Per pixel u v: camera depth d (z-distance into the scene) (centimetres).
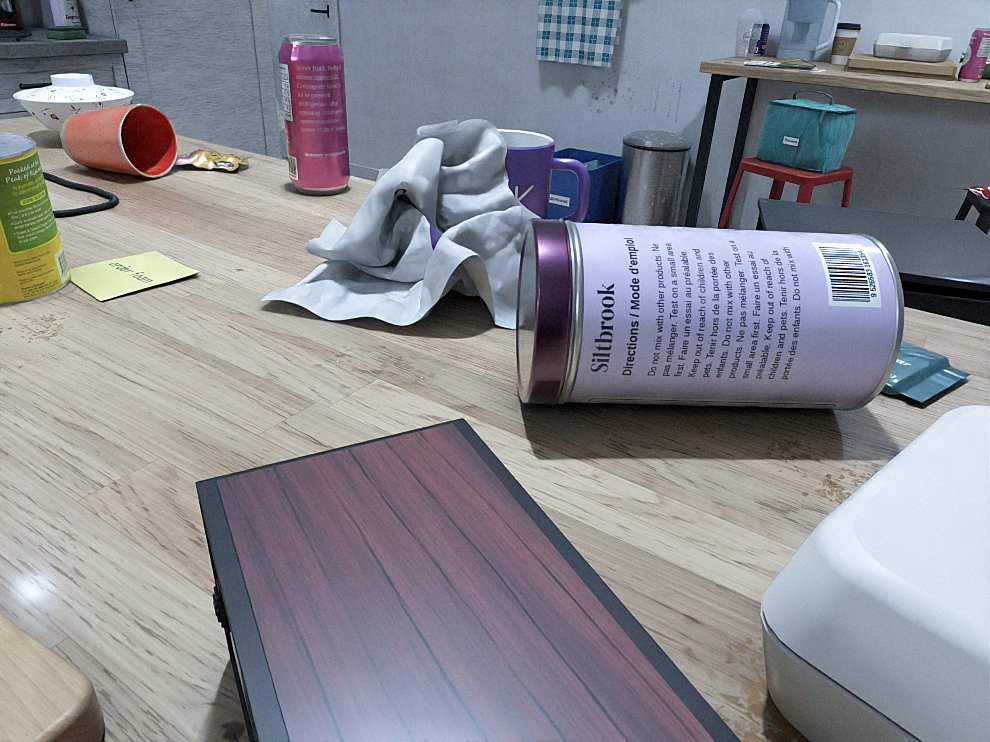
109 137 76.2
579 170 61.2
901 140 274.0
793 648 21.5
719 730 15.0
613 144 339.3
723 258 36.4
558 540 19.9
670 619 27.8
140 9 226.6
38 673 21.9
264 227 67.3
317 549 19.1
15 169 47.1
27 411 38.3
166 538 30.4
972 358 49.6
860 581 20.1
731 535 32.2
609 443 38.3
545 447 37.6
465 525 20.2
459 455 23.1
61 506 31.8
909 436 40.3
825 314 36.0
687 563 30.5
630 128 331.7
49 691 21.4
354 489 21.3
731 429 40.1
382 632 16.8
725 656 26.3
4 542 29.7
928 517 22.1
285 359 44.8
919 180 275.7
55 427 37.1
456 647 16.5
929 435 26.5
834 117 211.6
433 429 24.4
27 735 20.1
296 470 22.0
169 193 75.8
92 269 55.7
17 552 29.2
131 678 24.4
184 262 58.5
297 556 18.8
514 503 21.1
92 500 32.3
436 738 14.5
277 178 83.3
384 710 15.0
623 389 37.4
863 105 276.5
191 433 37.2
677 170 303.1
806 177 214.6
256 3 259.3
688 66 307.0
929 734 19.0
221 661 25.1
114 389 40.7
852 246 37.9
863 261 37.1
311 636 16.6
